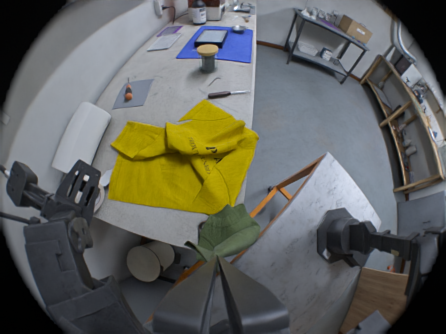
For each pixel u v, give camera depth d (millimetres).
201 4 523
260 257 397
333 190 468
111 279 73
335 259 377
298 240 413
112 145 373
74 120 287
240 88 460
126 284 674
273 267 386
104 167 360
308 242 410
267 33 1827
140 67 508
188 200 340
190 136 364
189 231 319
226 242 160
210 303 69
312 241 411
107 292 57
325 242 400
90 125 325
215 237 313
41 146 233
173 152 372
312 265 383
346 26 982
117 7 280
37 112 187
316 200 455
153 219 324
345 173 491
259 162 1343
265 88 1659
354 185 475
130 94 422
